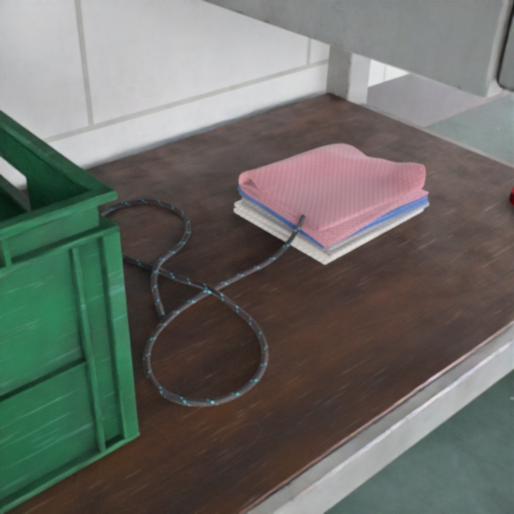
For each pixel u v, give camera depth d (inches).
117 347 18.86
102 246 17.07
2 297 16.15
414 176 31.59
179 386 23.43
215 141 39.12
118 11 35.49
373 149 38.59
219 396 23.09
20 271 16.15
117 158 39.46
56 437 19.31
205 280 28.36
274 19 20.72
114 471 20.54
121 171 36.00
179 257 29.68
